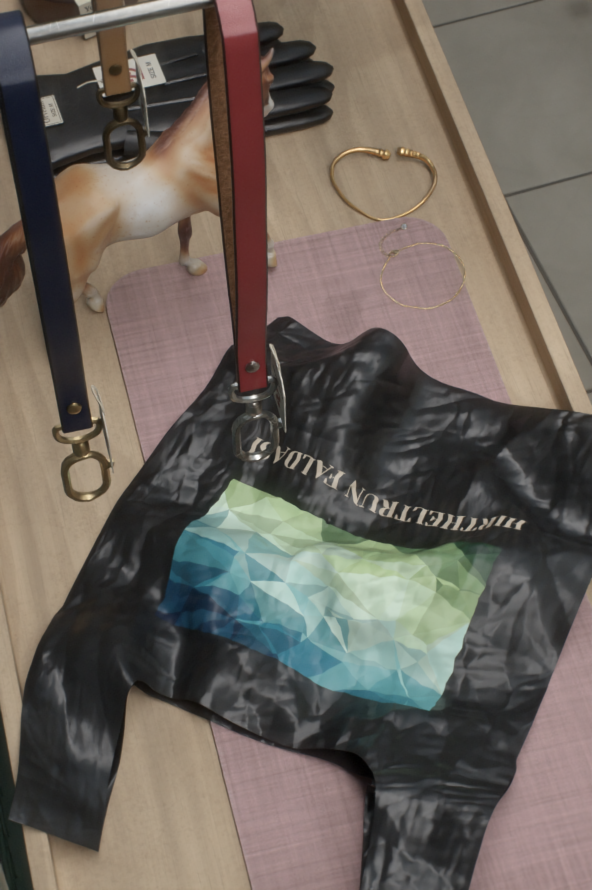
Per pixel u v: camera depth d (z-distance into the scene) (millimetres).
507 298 1325
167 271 1341
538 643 1157
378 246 1350
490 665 1155
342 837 1099
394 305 1320
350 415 1234
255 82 643
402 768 1090
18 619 1188
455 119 1392
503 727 1121
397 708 1130
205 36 668
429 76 1436
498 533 1178
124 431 1268
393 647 1157
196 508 1225
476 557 1165
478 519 1203
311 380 1249
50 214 666
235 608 1168
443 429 1256
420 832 1059
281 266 1342
